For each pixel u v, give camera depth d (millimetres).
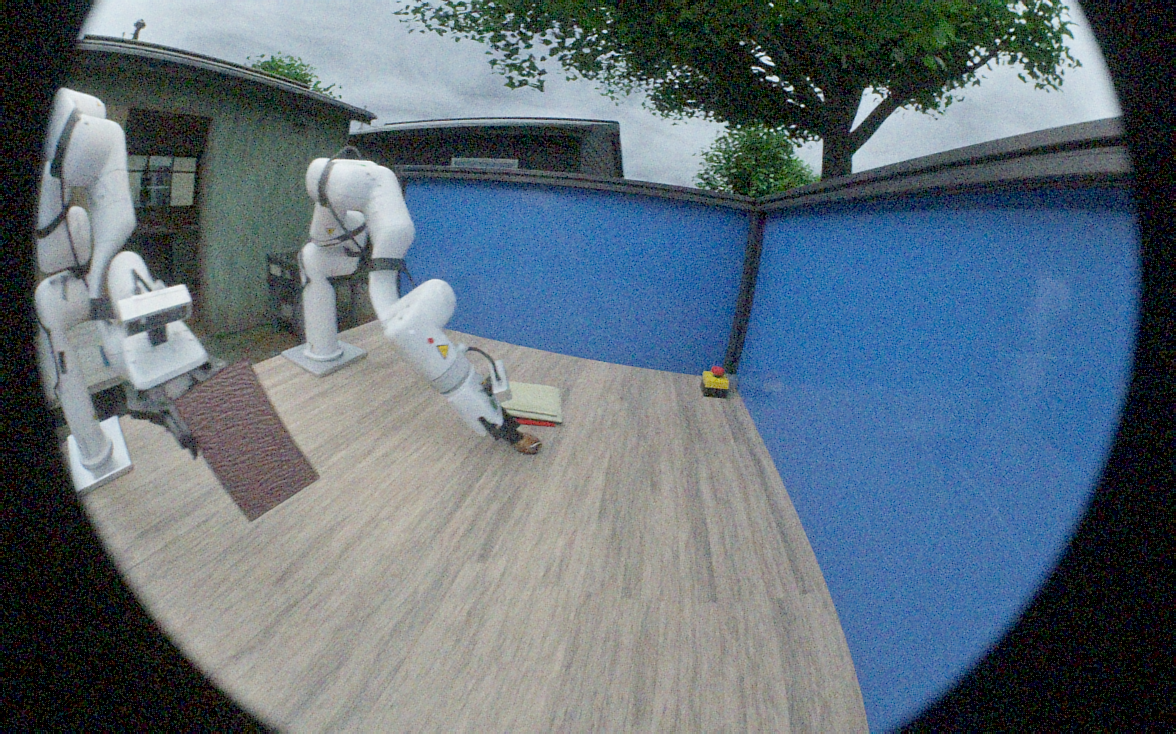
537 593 292
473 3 2614
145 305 112
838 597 218
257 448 161
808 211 646
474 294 1155
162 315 132
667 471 573
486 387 532
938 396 216
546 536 395
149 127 1602
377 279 532
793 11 2003
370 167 528
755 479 538
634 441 671
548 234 1086
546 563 344
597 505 473
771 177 19477
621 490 515
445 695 119
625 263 1054
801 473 465
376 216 520
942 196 246
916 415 244
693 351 1047
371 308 3798
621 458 609
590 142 4843
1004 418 111
